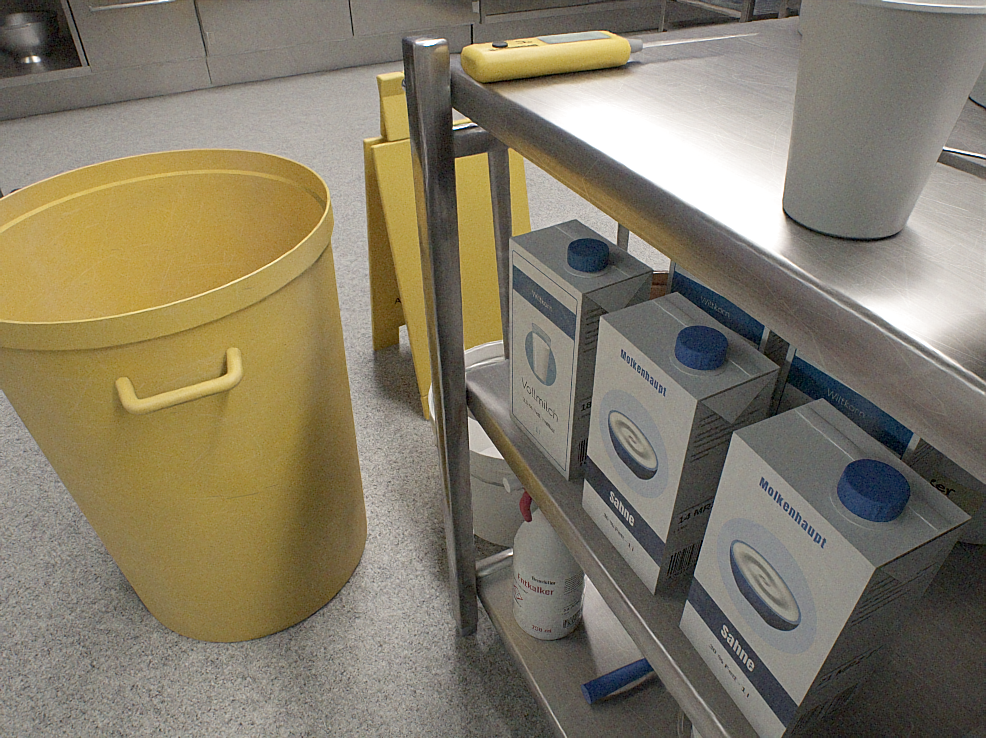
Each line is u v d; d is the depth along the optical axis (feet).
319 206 2.714
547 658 2.637
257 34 9.516
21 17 9.329
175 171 2.971
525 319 1.817
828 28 0.802
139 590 2.946
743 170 1.124
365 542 3.523
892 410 0.791
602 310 1.601
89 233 2.893
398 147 3.573
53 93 9.106
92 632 3.115
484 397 2.194
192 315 2.005
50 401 2.119
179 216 3.065
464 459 2.418
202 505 2.472
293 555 2.878
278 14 9.497
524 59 1.509
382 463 3.964
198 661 3.008
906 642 1.511
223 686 2.917
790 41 1.840
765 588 1.213
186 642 3.080
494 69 1.494
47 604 3.229
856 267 0.872
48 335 1.909
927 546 0.998
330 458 2.836
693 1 8.332
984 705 1.392
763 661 1.277
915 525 1.015
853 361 0.823
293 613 3.085
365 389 4.491
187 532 2.542
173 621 3.009
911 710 1.390
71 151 8.036
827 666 1.140
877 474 1.031
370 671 2.974
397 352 4.806
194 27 9.118
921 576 1.083
